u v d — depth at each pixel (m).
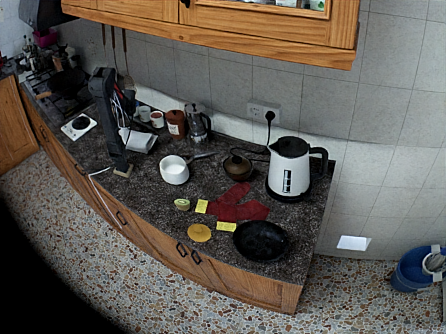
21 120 1.000
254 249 0.562
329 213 1.108
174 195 0.720
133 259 0.801
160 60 1.112
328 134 0.995
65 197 0.940
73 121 0.858
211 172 0.895
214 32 0.622
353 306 0.780
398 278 0.822
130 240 0.854
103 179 0.642
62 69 1.112
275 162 0.800
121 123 1.034
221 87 1.056
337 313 0.732
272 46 0.597
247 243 0.580
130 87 1.142
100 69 0.737
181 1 0.595
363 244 1.204
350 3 0.537
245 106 1.050
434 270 0.834
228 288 0.677
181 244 0.581
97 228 0.878
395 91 0.898
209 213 0.683
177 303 0.610
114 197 0.601
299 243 0.618
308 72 0.954
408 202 0.998
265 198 0.810
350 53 0.560
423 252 1.013
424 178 0.951
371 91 0.918
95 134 0.873
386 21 0.854
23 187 0.652
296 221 0.714
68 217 0.784
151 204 0.637
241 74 1.019
